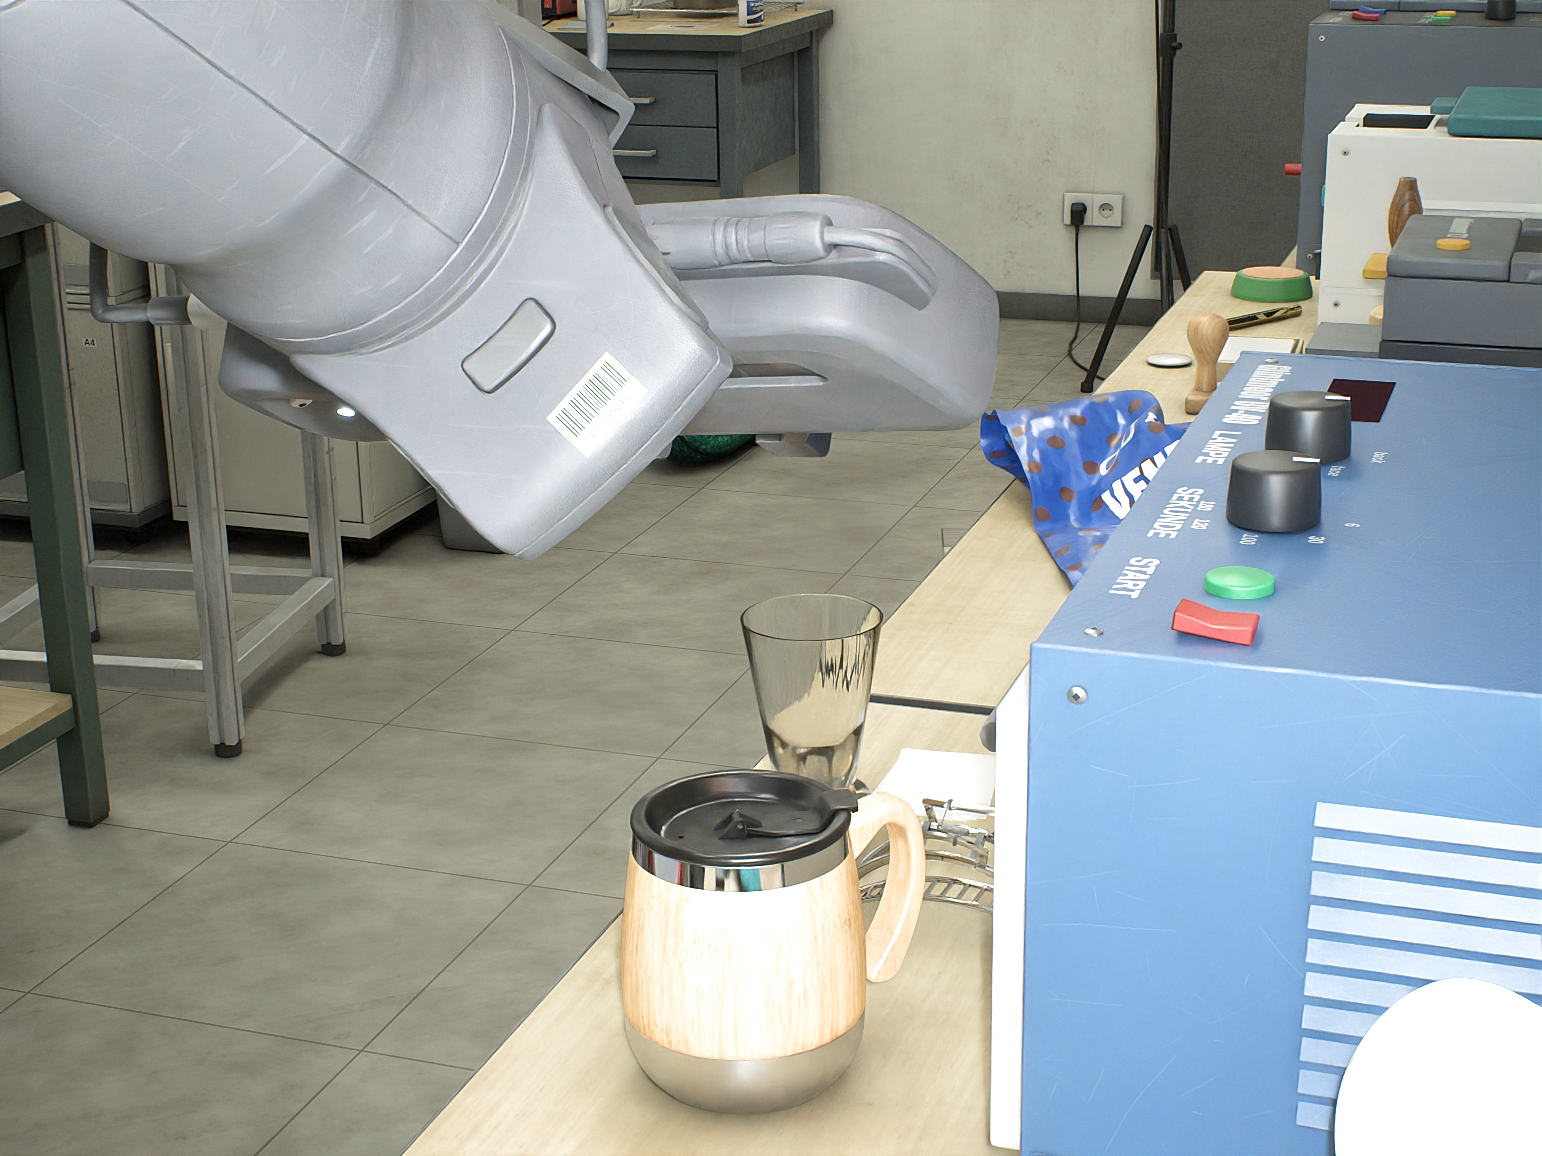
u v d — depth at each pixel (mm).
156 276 4349
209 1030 2752
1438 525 814
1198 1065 730
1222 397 988
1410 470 880
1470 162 1965
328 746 3569
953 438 5198
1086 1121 749
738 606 4151
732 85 5722
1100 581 763
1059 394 5558
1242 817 701
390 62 451
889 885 915
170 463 4457
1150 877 716
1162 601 743
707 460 5007
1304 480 803
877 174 6371
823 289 535
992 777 1144
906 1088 872
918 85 6260
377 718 3674
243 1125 2554
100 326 4344
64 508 3168
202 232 448
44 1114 2582
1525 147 1947
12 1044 2728
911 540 4499
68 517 3178
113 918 3032
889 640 1330
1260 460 815
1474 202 1973
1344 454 890
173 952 2939
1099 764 711
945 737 1193
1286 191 5927
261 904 3063
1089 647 702
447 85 474
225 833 3275
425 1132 848
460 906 3048
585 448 490
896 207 6381
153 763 3517
